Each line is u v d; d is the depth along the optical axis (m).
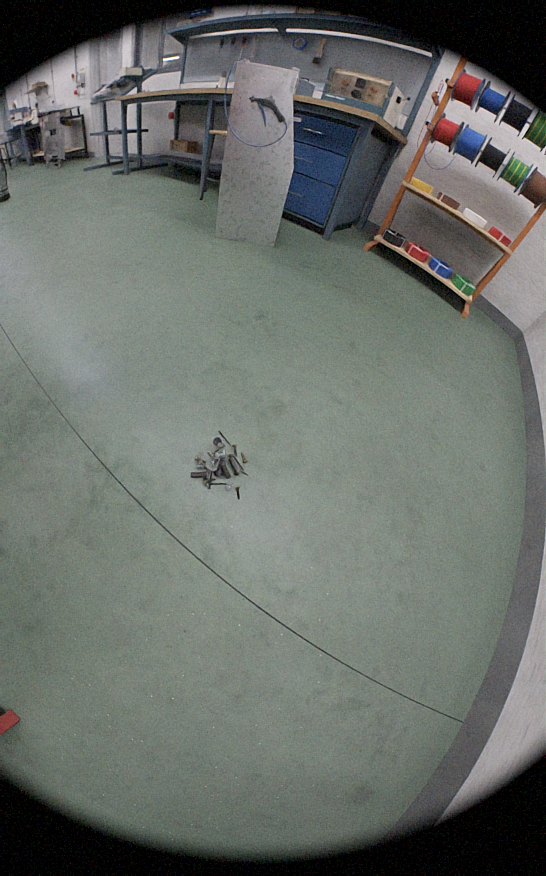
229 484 0.580
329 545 0.554
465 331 1.222
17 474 0.481
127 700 0.329
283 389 0.731
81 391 0.613
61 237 0.990
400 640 0.467
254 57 0.864
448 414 0.836
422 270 1.547
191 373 0.700
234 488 0.577
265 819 0.218
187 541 0.506
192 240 1.083
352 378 0.807
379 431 0.729
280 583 0.499
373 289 1.157
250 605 0.469
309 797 0.257
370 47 0.547
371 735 0.347
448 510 0.651
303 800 0.252
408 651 0.455
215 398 0.676
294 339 0.840
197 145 1.769
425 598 0.522
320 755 0.319
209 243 1.088
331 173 1.047
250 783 0.271
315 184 1.145
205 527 0.527
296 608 0.479
